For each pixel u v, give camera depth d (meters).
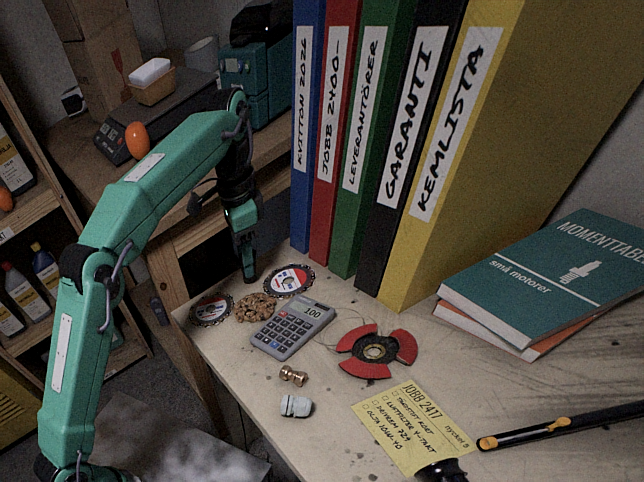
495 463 0.376
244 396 0.533
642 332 0.388
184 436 0.776
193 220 0.626
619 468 0.338
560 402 0.383
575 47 0.285
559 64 0.291
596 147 0.415
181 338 0.844
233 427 1.171
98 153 0.845
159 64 0.719
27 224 1.067
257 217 0.510
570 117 0.343
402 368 0.466
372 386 0.468
